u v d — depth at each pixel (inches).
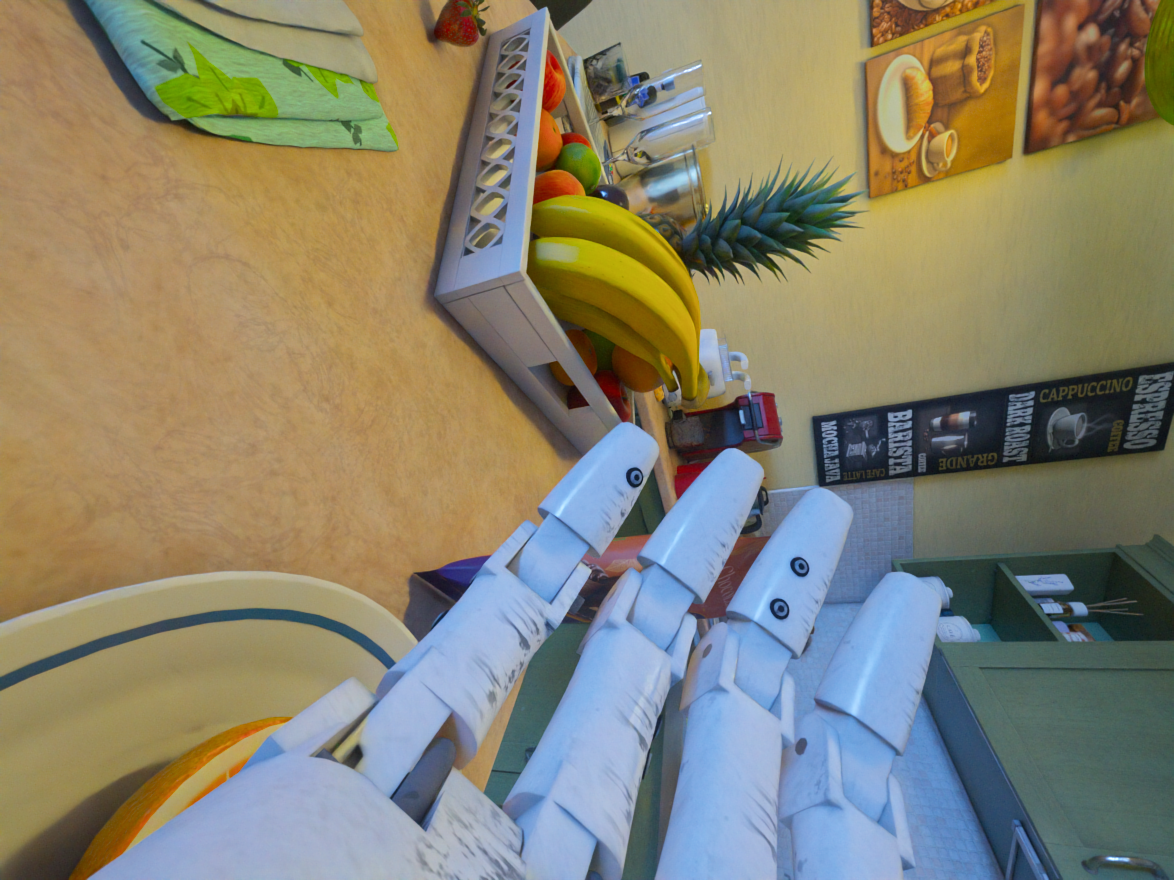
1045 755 38.81
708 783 2.34
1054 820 35.09
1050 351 49.84
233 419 7.09
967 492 59.24
